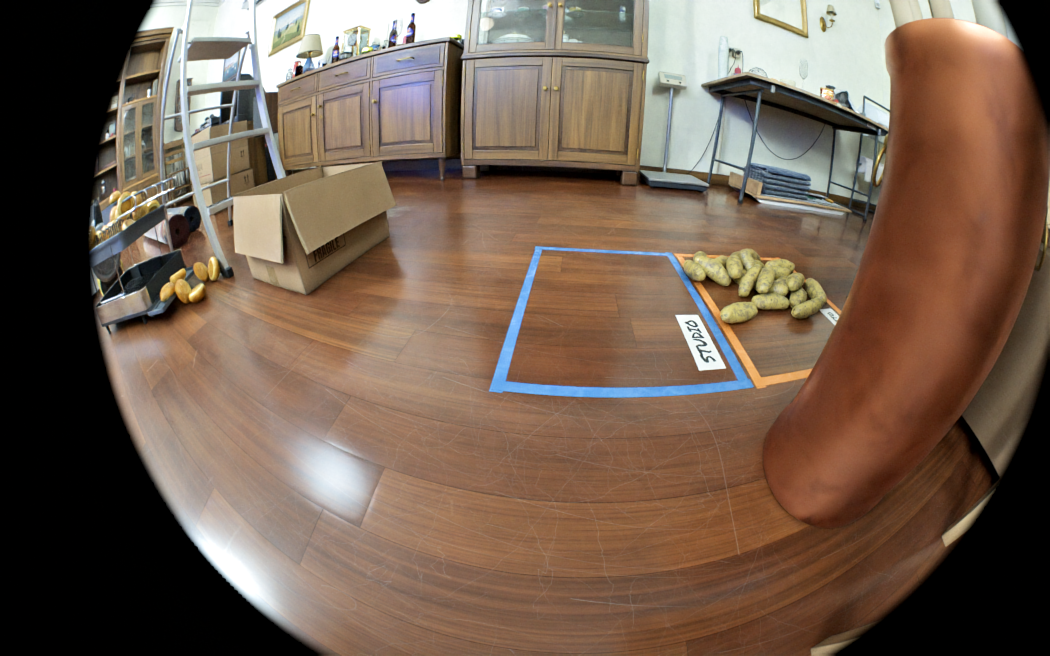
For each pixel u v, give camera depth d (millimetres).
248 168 1370
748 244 997
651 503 238
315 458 211
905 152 131
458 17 1784
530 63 1576
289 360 340
